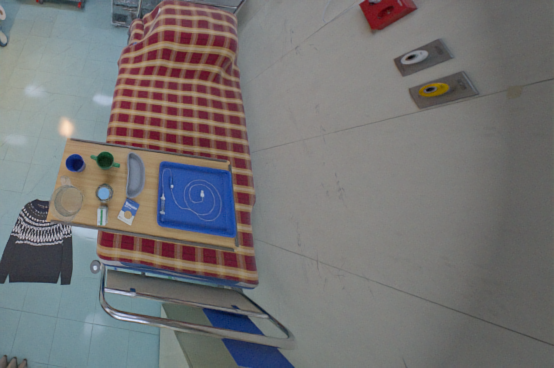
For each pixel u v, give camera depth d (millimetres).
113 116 1061
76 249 1314
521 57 391
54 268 1255
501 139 399
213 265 787
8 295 1210
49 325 1160
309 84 832
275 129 977
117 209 626
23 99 1751
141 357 1116
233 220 595
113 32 2101
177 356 849
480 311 395
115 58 1960
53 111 1712
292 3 986
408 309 486
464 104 449
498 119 406
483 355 386
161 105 1071
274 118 994
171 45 1051
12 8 2204
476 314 399
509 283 372
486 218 403
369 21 629
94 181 659
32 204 1405
